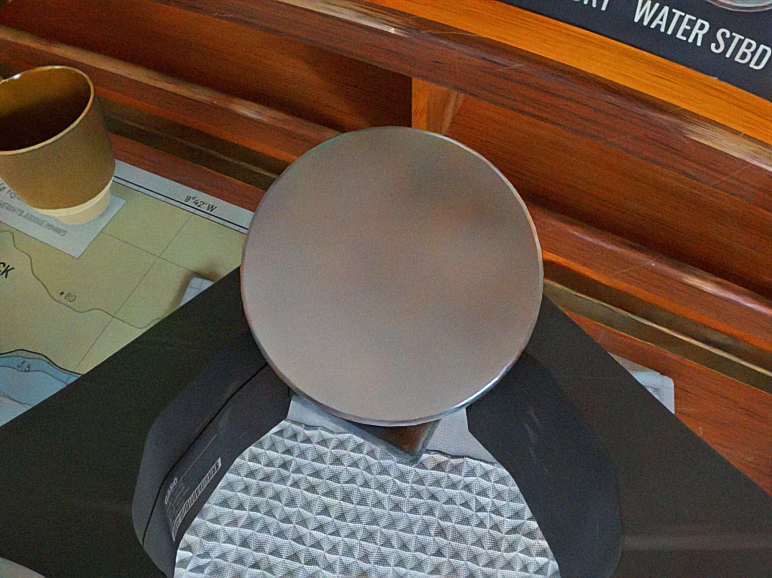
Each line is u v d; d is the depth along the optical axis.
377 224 0.073
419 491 0.289
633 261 0.355
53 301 0.340
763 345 0.353
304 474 0.290
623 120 0.201
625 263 0.360
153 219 0.379
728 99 0.187
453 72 0.217
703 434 0.318
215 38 0.493
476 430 0.104
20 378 0.311
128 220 0.377
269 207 0.073
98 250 0.363
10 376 0.311
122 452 0.063
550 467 0.084
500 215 0.072
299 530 0.274
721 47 0.172
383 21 0.214
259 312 0.071
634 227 0.401
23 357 0.319
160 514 0.070
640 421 0.075
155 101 0.435
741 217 0.415
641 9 0.176
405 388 0.070
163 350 0.081
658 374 0.338
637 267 0.357
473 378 0.070
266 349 0.071
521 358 0.089
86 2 0.523
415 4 0.212
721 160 0.194
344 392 0.070
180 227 0.377
